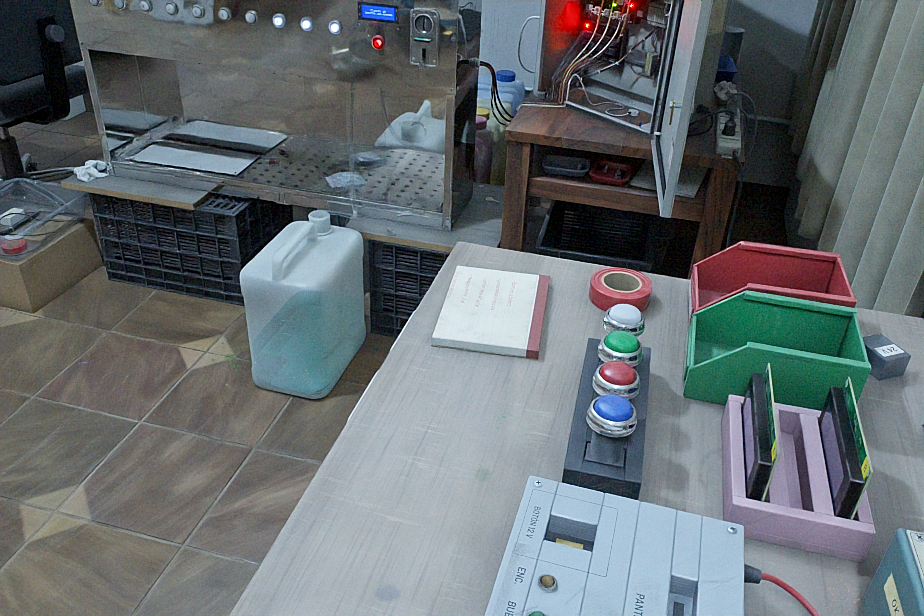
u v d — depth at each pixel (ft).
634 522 1.550
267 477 5.650
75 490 5.488
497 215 7.018
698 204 6.023
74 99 11.313
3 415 6.084
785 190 9.487
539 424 2.008
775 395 2.038
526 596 1.399
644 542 1.510
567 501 1.590
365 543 1.672
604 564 1.463
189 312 7.350
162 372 6.598
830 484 1.740
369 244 6.698
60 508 5.349
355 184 7.081
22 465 5.655
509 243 6.582
